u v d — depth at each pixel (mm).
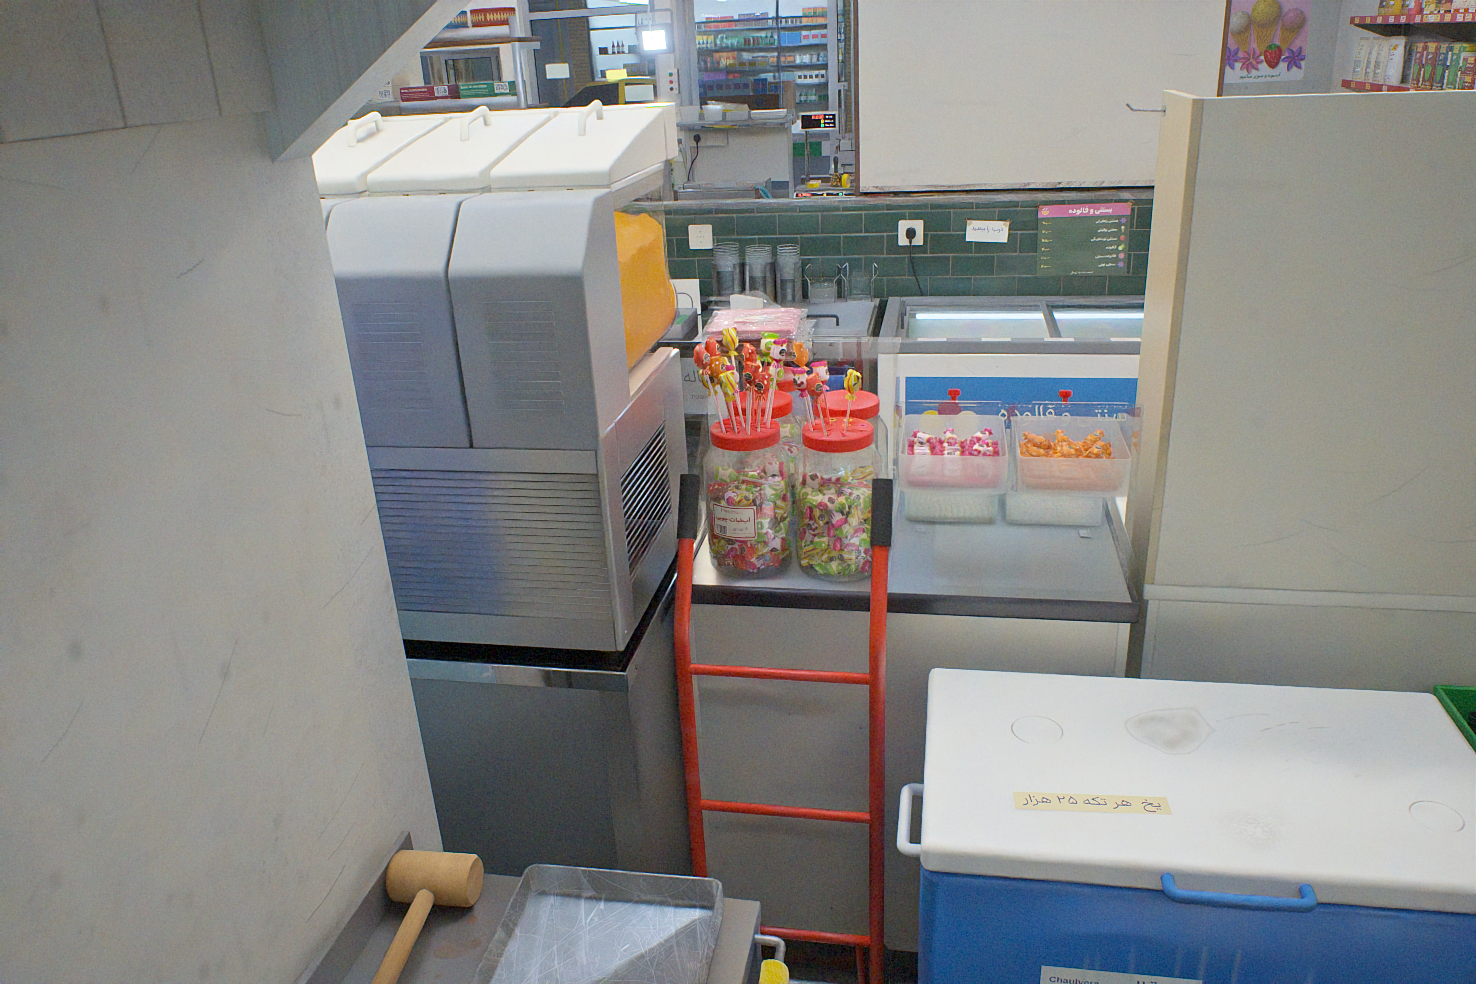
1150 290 1810
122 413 983
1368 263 1554
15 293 863
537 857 1815
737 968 1287
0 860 859
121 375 980
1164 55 3471
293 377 1244
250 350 1165
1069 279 3736
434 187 1611
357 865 1406
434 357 1526
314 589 1296
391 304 1505
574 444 1537
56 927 917
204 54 1051
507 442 1556
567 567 1628
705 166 6010
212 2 1060
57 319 906
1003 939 1403
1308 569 1743
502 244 1473
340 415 1344
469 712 1723
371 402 1570
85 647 945
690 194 5685
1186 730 1563
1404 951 1297
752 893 2105
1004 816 1414
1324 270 1569
